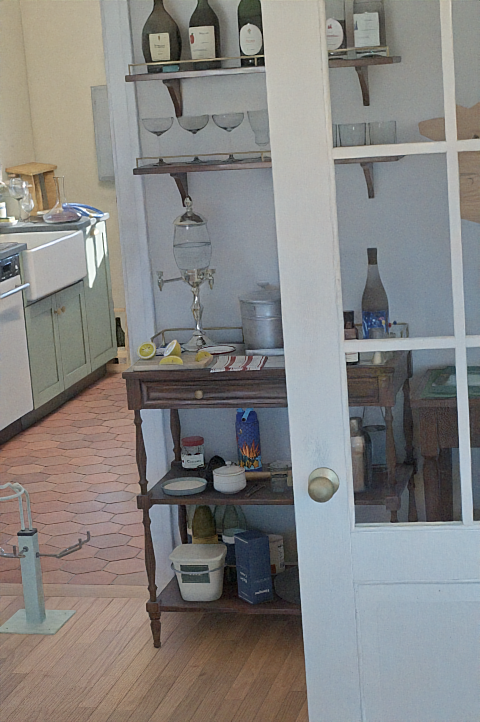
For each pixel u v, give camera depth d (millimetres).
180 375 4434
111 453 6992
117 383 8484
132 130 4748
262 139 4677
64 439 7314
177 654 4600
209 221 4772
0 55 8750
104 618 4939
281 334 4624
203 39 4552
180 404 4480
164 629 4807
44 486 6528
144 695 4323
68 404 8054
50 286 7612
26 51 9103
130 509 6106
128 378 4475
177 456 4906
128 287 4866
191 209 4657
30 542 4866
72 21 8997
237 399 4432
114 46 4713
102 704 4283
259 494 4526
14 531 5930
